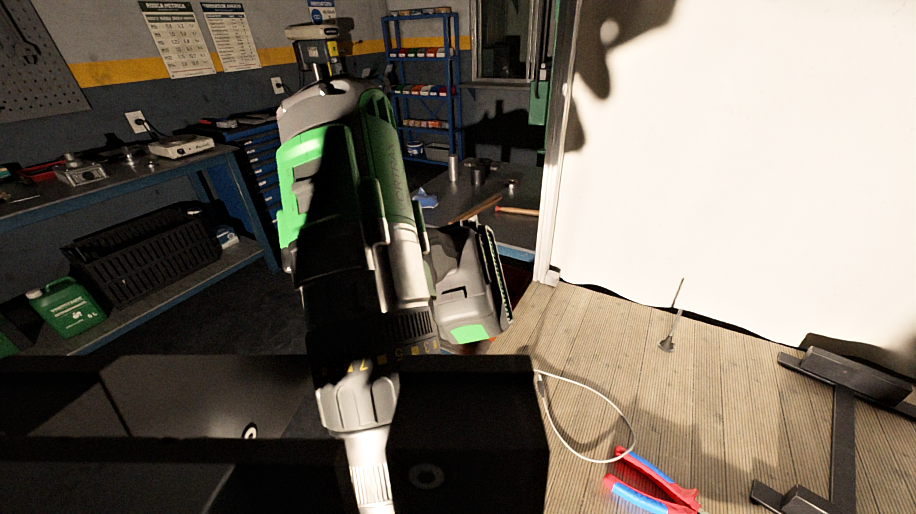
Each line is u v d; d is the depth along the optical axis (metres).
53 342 1.726
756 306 0.698
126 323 1.826
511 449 0.051
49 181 1.689
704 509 0.466
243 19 2.560
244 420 0.108
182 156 1.954
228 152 2.054
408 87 3.914
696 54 0.558
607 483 0.485
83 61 1.930
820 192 0.567
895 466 0.499
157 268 2.180
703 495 0.479
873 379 0.569
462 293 0.272
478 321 0.280
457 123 3.970
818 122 0.530
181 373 0.085
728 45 0.529
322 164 0.142
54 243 2.001
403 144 4.501
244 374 0.108
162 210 2.261
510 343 0.721
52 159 1.918
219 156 2.021
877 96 0.487
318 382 0.135
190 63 2.348
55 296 1.660
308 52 2.766
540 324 0.763
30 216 1.450
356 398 0.127
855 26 0.467
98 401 0.066
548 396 0.616
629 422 0.570
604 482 0.489
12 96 1.742
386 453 0.052
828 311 0.627
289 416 0.135
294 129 0.150
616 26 0.590
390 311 0.137
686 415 0.576
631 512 0.466
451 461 0.052
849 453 0.509
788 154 0.566
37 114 1.825
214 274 2.164
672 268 0.735
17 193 1.568
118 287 2.000
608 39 0.607
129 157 1.867
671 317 0.764
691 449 0.531
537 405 0.058
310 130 0.143
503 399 0.060
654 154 0.660
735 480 0.493
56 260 2.025
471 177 1.464
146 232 2.365
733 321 0.738
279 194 2.610
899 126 0.484
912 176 0.495
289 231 0.144
